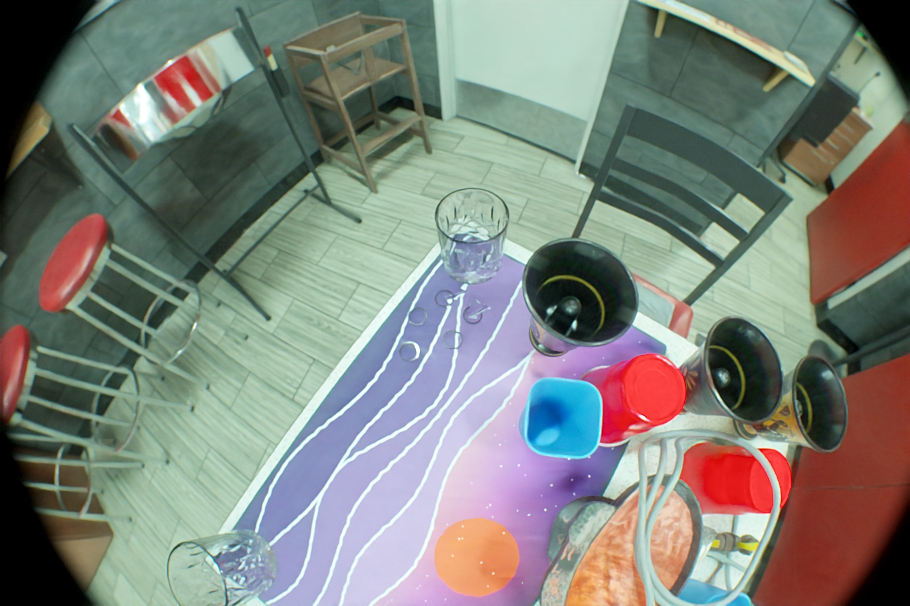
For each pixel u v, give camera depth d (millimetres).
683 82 873
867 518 395
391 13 1270
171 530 781
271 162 1347
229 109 999
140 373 928
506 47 1243
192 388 1055
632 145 1232
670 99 959
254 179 1314
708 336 237
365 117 1604
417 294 397
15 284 463
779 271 1296
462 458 312
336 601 236
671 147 501
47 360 645
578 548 195
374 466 307
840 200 1142
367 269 1297
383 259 1317
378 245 1351
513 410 334
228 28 772
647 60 892
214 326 1183
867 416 576
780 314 1183
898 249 661
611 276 280
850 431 624
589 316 322
